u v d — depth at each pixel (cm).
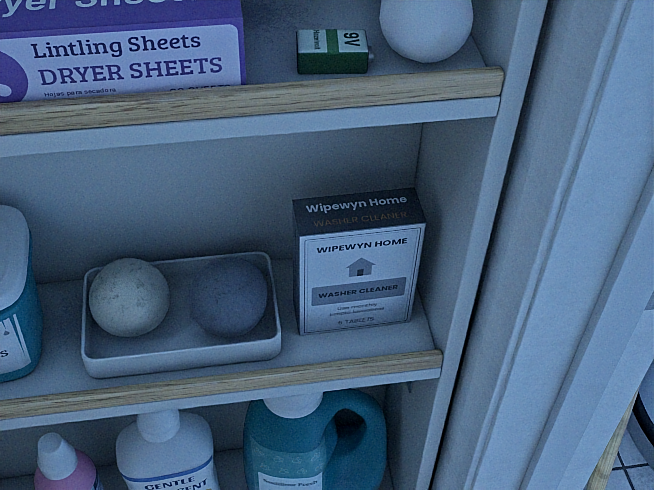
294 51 55.8
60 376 73.8
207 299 72.0
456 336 72.1
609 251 58.4
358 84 50.8
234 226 79.1
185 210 76.6
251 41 56.4
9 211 70.1
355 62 53.6
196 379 71.8
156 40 47.9
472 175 60.8
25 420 71.2
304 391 74.7
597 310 62.5
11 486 105.1
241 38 48.7
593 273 60.0
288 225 80.2
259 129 52.0
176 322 77.5
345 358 75.8
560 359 67.9
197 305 72.7
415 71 54.7
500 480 82.9
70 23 46.8
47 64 48.0
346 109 52.0
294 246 72.0
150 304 72.5
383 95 51.6
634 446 160.6
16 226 69.0
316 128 52.7
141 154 71.0
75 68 48.4
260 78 53.8
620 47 45.3
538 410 73.6
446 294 71.3
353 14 58.9
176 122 50.7
